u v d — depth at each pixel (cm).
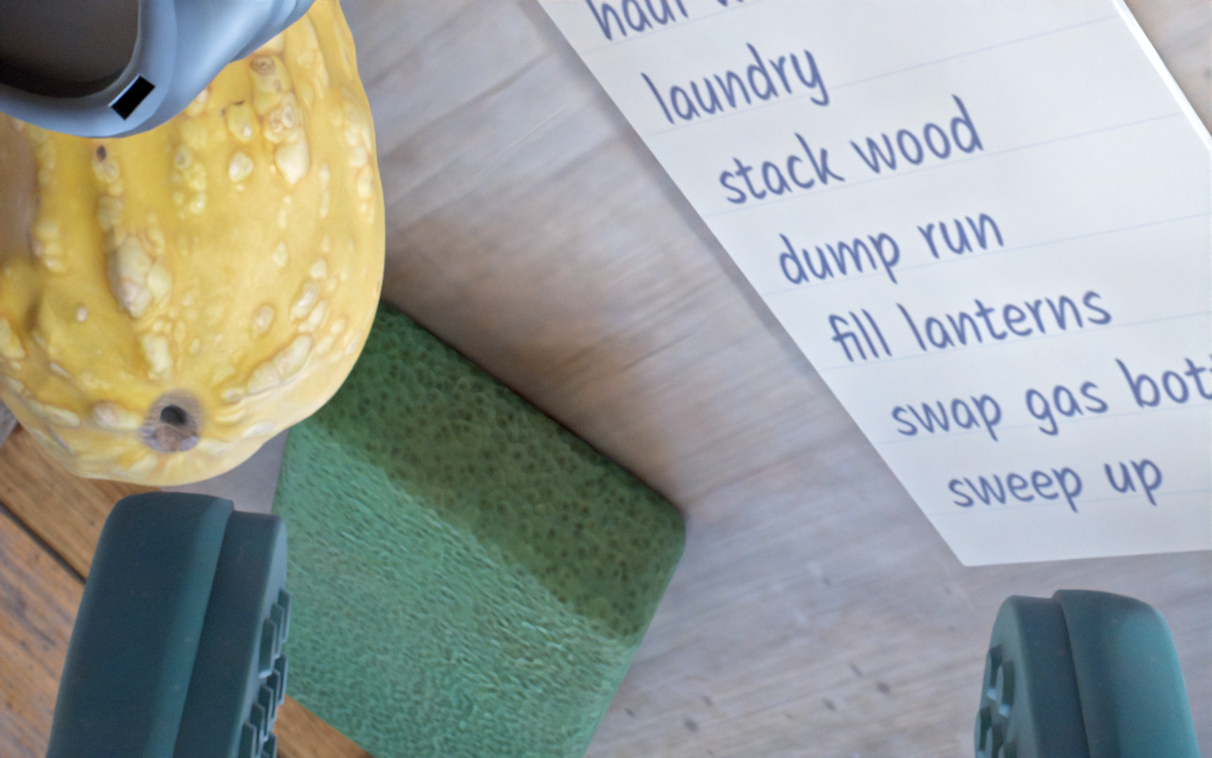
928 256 38.7
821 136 38.1
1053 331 38.4
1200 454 38.7
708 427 45.1
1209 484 39.1
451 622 48.6
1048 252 37.3
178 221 37.1
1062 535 41.8
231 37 22.2
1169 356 37.6
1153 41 33.8
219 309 37.4
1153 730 16.5
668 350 44.1
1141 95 34.3
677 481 46.7
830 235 39.5
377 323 47.0
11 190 37.3
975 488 42.1
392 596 49.1
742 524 46.6
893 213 38.4
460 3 40.5
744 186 39.7
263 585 16.4
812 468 44.4
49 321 37.2
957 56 35.5
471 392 46.9
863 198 38.5
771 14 36.8
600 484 46.8
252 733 15.6
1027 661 17.0
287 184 38.0
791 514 45.6
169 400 38.1
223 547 16.7
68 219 36.8
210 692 15.6
